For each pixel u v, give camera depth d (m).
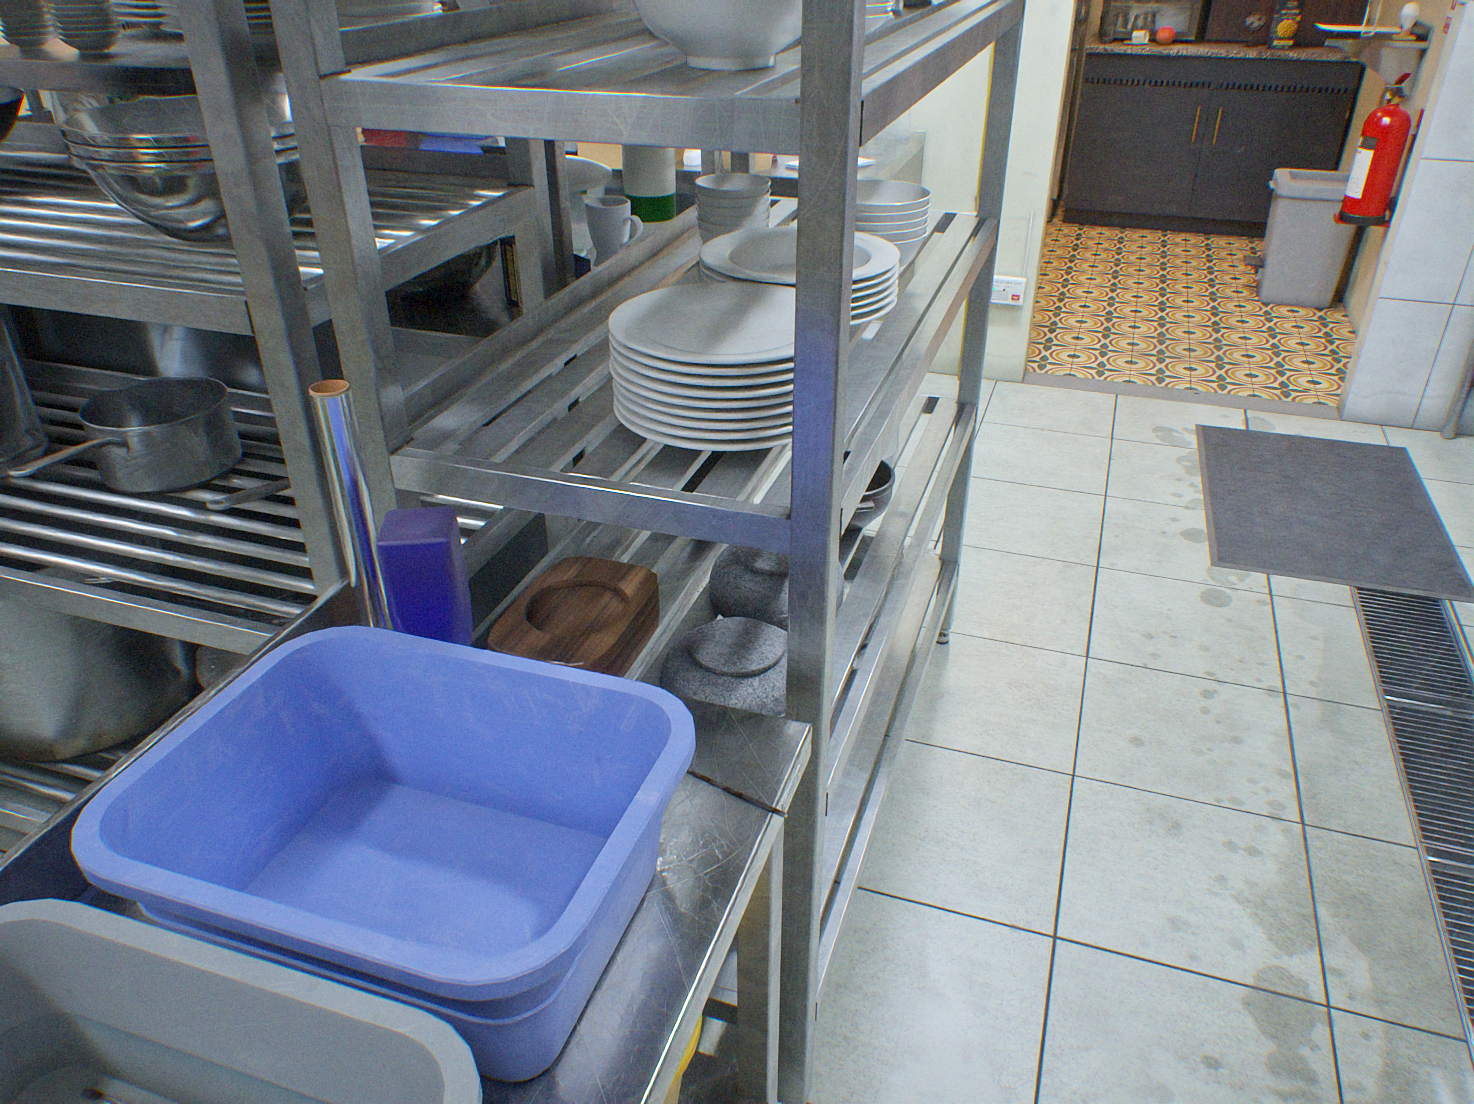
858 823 1.975
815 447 0.966
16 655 1.711
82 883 0.879
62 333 1.985
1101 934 1.761
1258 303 4.502
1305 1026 1.616
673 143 0.874
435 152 1.531
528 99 0.895
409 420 1.201
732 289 1.243
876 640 1.464
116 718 1.834
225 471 1.665
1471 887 1.851
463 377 1.290
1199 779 2.071
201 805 0.839
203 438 1.615
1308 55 4.865
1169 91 5.124
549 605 1.440
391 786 0.989
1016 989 1.673
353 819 0.954
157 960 0.656
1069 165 5.973
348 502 1.046
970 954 1.729
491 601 1.965
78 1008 0.705
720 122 0.854
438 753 0.960
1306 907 1.807
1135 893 1.834
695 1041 1.127
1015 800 2.024
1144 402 3.621
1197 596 2.613
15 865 0.817
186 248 1.269
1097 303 4.510
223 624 1.325
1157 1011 1.639
